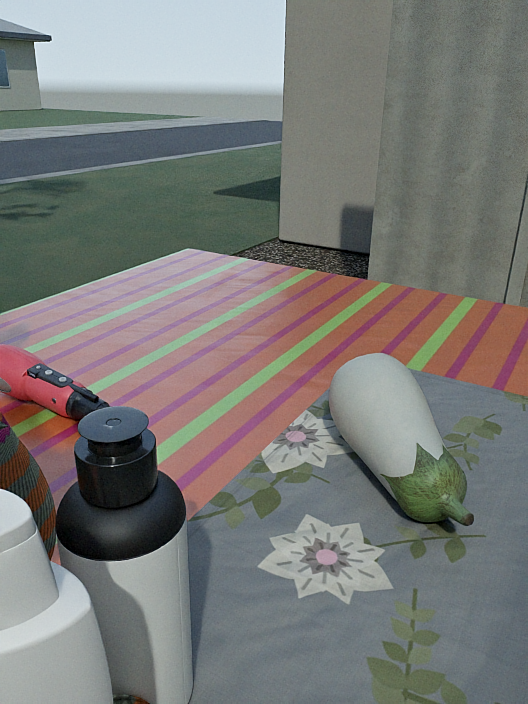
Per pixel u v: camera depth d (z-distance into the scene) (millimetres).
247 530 417
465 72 2451
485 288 2704
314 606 357
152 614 254
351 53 3828
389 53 2575
